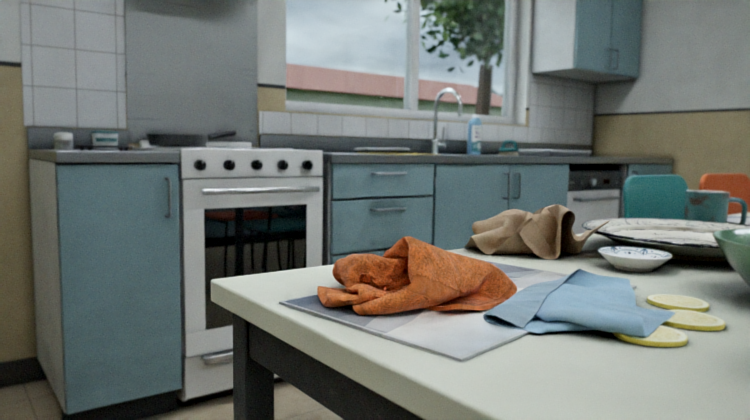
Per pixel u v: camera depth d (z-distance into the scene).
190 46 2.495
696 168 3.783
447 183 2.633
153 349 1.894
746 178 2.112
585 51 3.645
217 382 2.069
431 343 0.494
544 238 0.938
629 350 0.491
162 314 1.902
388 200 2.435
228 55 2.601
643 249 0.883
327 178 2.275
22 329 2.204
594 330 0.546
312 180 2.222
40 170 1.925
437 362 0.457
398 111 3.339
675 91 3.868
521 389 0.407
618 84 4.189
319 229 2.260
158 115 2.440
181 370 1.959
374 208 2.394
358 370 0.481
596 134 4.347
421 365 0.450
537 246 0.922
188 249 1.952
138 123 2.394
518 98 3.920
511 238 0.930
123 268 1.815
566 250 0.967
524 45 3.860
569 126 4.186
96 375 1.793
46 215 1.863
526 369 0.445
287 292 0.673
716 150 3.679
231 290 0.682
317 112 2.911
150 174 1.840
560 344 0.505
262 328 0.620
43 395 2.122
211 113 2.578
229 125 2.634
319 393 0.579
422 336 0.512
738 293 0.702
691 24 3.764
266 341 0.667
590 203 3.414
